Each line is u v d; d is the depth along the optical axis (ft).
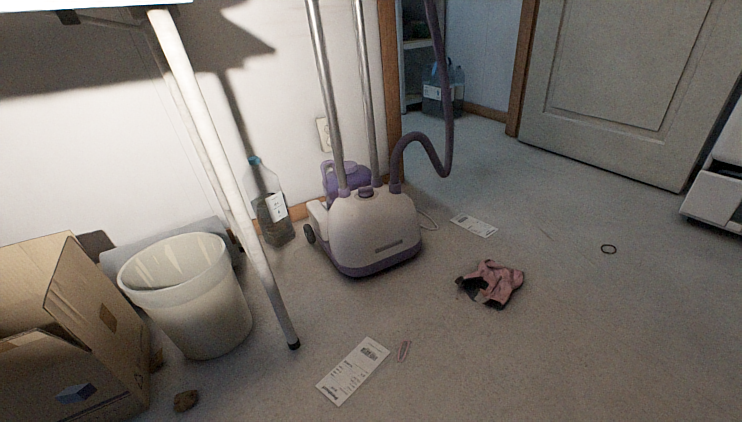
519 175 5.072
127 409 2.285
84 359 1.967
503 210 4.301
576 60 4.804
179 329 2.414
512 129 6.301
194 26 2.855
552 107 5.394
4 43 2.324
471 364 2.563
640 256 3.482
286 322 2.541
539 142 5.799
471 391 2.392
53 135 2.675
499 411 2.271
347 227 3.035
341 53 3.658
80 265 2.252
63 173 2.815
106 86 2.717
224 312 2.552
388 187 3.410
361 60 2.719
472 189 4.780
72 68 2.563
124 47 2.672
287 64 3.403
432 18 2.754
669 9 3.788
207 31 2.920
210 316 2.463
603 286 3.161
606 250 3.581
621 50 4.312
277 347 2.758
